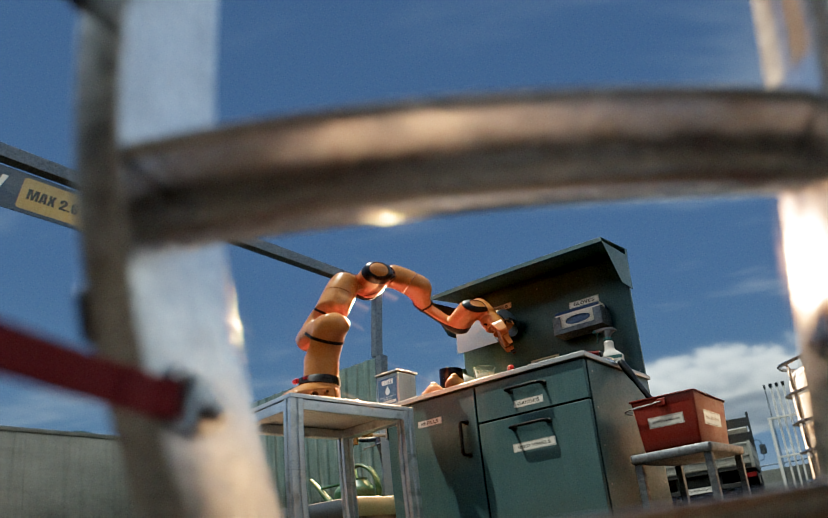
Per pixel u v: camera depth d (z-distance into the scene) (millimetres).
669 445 1688
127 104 189
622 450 1826
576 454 1694
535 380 1744
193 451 235
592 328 2259
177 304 235
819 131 285
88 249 191
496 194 274
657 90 251
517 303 2463
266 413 1352
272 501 299
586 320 2245
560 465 1704
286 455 1281
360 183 251
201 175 221
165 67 212
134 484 211
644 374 2167
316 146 229
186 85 232
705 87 256
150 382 207
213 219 234
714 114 272
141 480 212
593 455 1676
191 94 237
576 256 2300
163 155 199
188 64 231
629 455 1864
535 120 251
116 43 177
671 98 255
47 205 2053
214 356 264
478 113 237
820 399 359
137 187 203
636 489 1837
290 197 242
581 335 2320
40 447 4166
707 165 295
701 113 270
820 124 282
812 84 280
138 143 191
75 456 4505
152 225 215
